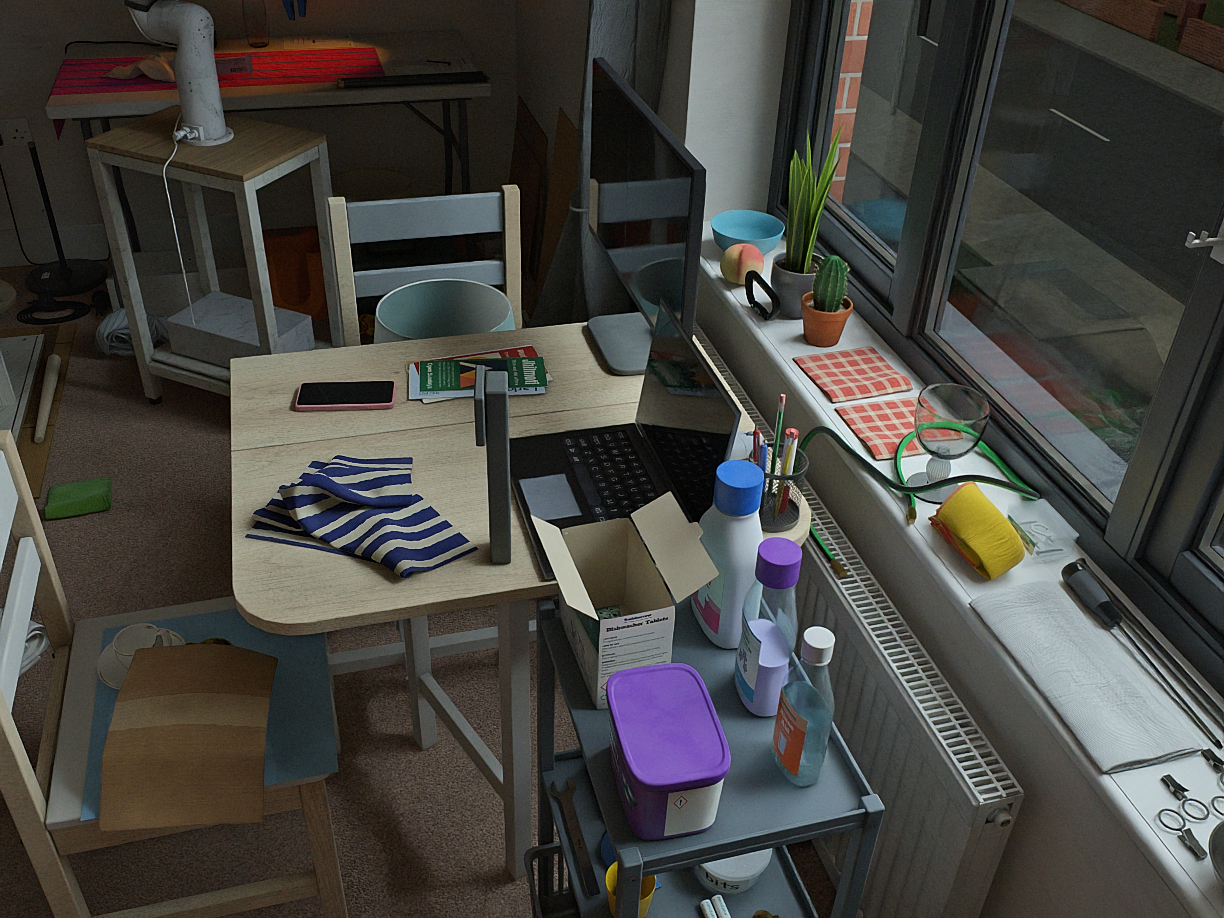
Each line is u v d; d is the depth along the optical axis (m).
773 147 2.404
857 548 1.801
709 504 1.500
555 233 3.441
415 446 1.721
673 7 2.305
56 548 2.639
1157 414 1.397
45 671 2.324
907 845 1.546
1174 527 1.418
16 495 1.612
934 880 1.484
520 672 1.684
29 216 3.753
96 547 2.647
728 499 1.355
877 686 1.570
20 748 1.448
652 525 1.405
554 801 1.625
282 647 1.780
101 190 2.792
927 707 1.476
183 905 1.694
